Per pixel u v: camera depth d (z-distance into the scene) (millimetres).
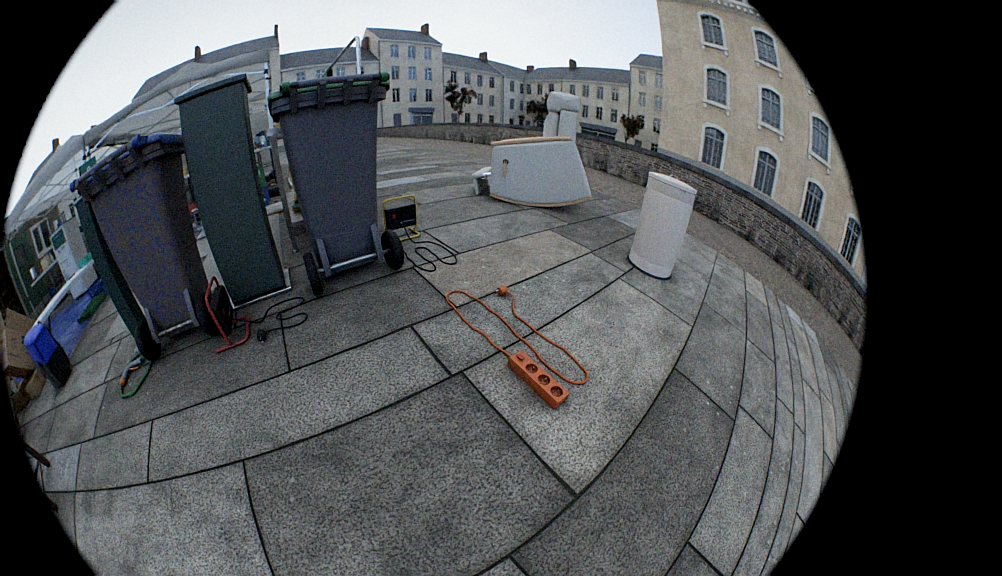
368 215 1190
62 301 1348
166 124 2862
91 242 485
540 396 736
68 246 1036
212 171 776
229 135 742
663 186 1017
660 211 1090
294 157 876
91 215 442
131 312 763
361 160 1023
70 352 661
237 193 890
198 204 804
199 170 738
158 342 790
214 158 754
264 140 3708
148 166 508
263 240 1061
